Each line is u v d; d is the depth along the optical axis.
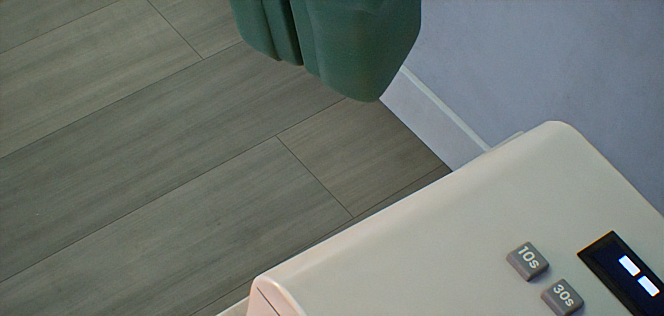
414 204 0.593
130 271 1.557
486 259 0.574
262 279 0.558
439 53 1.679
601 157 0.629
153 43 1.828
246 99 1.784
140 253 1.578
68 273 1.538
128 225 1.604
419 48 1.710
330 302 0.544
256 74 1.820
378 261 0.563
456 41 1.637
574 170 0.620
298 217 1.658
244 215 1.646
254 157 1.715
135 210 1.622
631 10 1.356
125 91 1.757
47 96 1.727
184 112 1.748
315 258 0.562
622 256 0.585
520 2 1.502
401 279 0.559
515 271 0.572
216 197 1.658
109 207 1.618
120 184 1.646
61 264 1.545
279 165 1.713
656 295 0.572
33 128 1.684
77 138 1.685
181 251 1.591
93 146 1.681
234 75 1.811
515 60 1.558
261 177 1.693
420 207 0.590
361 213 1.680
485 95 1.639
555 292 0.561
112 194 1.632
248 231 1.630
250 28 0.169
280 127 1.759
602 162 0.627
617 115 1.450
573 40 1.456
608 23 1.395
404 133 1.790
